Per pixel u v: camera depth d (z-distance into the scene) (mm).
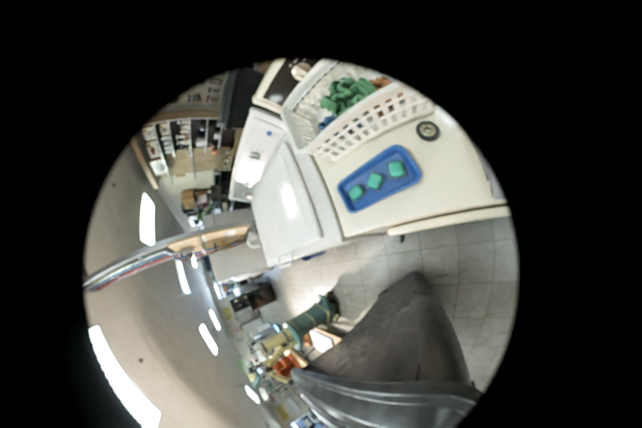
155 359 617
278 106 166
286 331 1295
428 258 628
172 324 1427
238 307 7110
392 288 845
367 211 241
